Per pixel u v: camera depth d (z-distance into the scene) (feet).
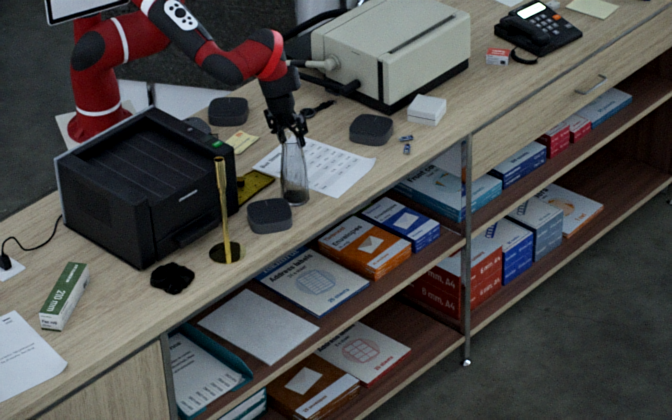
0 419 13.047
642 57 18.504
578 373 17.924
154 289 14.348
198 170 14.683
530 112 17.175
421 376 18.015
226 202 14.981
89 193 14.558
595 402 17.528
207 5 19.163
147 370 14.183
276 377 17.186
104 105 16.258
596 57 17.756
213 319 16.210
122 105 16.951
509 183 17.846
